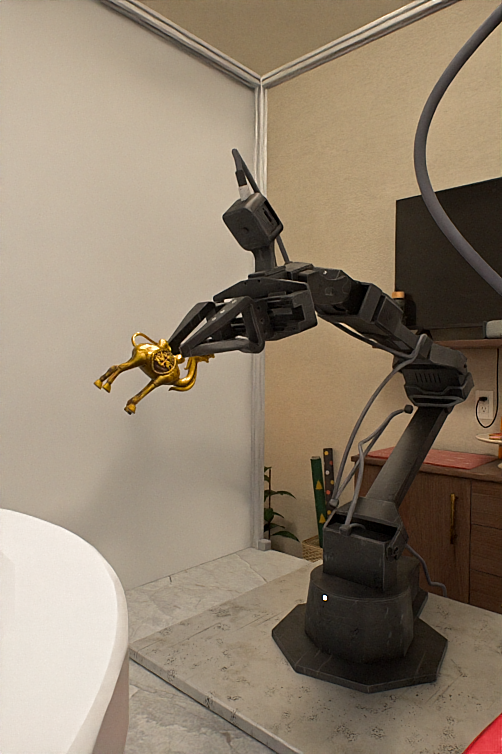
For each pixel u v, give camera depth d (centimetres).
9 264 71.2
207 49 94.1
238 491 104.8
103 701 9.0
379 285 247.1
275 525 268.6
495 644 67.3
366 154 250.8
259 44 256.6
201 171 95.8
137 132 85.6
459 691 57.4
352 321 62.7
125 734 11.2
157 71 88.2
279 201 286.0
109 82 81.7
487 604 176.0
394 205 241.6
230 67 97.8
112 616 11.9
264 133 105.2
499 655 64.7
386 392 245.5
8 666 9.9
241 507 105.5
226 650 65.3
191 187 94.2
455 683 58.8
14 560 15.2
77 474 79.2
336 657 62.3
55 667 9.8
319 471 227.6
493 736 17.8
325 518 230.8
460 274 208.3
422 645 65.1
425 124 26.3
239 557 101.7
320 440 270.3
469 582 180.5
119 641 10.9
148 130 87.2
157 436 89.9
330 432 266.2
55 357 76.3
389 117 242.7
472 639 68.5
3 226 70.5
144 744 51.1
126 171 84.3
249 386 106.4
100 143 80.8
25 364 73.1
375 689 57.0
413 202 220.8
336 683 58.4
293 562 99.3
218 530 101.0
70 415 78.2
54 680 9.4
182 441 94.0
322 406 269.2
